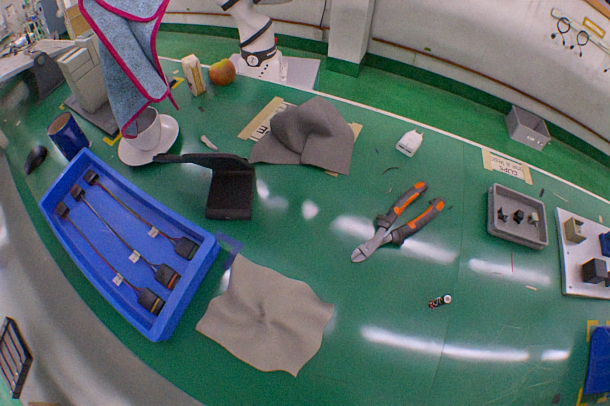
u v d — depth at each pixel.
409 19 1.860
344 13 1.784
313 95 0.622
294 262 0.353
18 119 0.503
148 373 0.202
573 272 0.308
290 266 0.348
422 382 0.232
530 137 1.718
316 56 2.383
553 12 1.216
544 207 0.434
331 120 0.553
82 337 0.200
